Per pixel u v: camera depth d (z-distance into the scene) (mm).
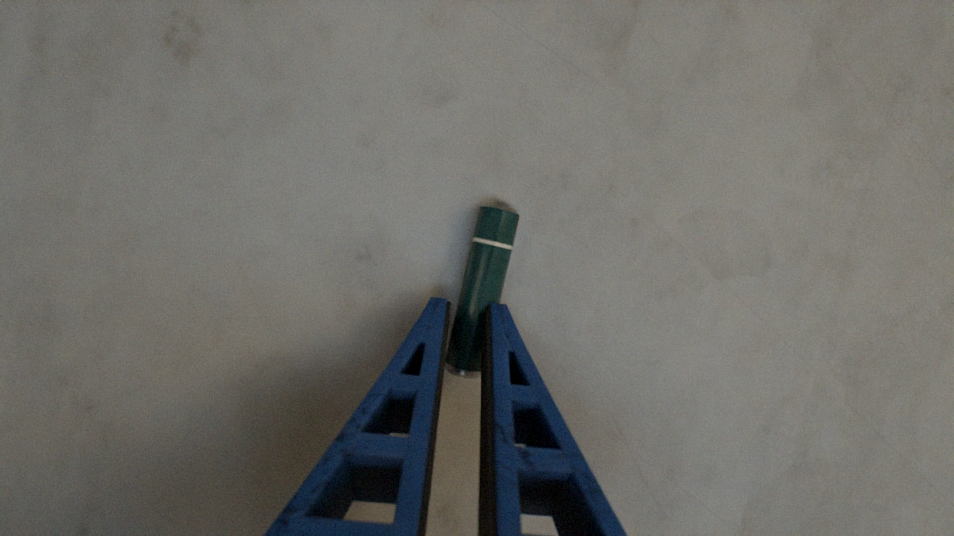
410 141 101
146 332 98
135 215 97
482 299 93
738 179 108
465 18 101
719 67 106
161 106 96
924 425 115
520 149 103
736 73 107
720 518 112
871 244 112
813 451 113
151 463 100
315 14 98
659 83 105
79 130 95
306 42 98
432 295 103
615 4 103
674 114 106
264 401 101
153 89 96
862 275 112
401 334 103
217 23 96
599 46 104
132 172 96
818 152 109
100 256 97
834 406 113
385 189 101
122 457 99
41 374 97
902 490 115
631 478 109
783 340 111
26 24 93
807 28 108
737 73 107
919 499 116
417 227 102
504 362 77
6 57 93
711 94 106
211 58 97
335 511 60
